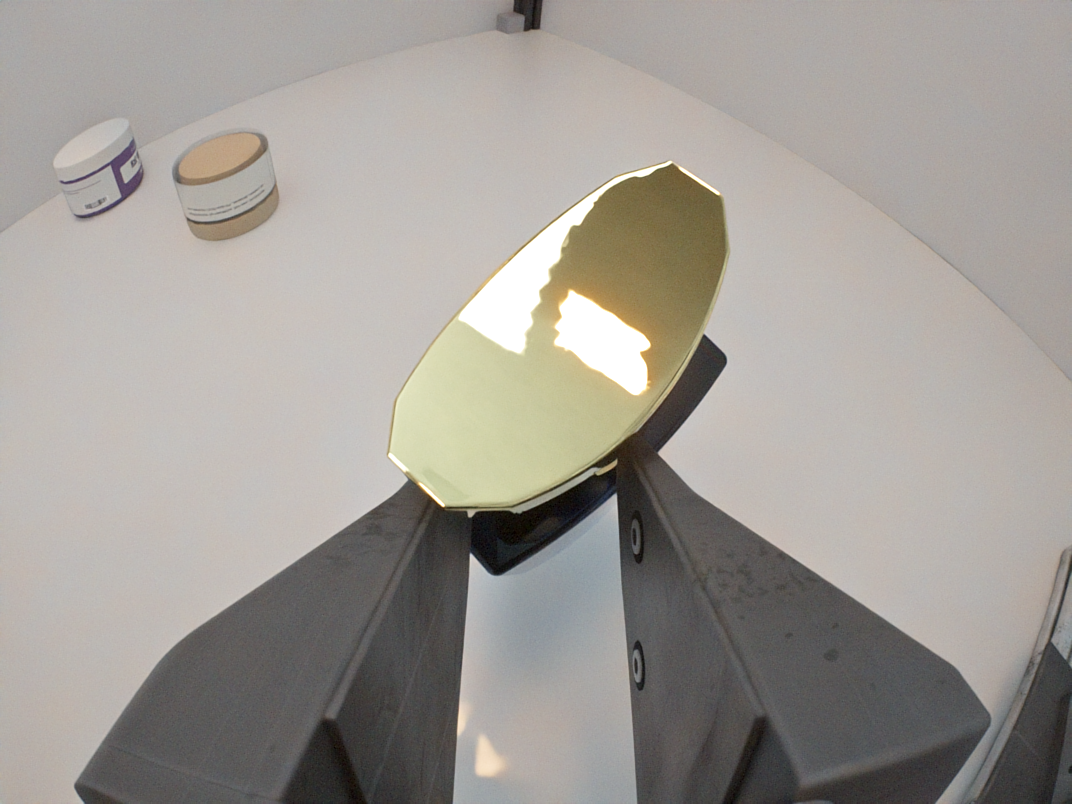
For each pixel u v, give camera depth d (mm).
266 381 309
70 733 171
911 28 356
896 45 380
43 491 246
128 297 343
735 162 507
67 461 261
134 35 385
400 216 408
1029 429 337
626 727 216
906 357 367
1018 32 268
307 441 289
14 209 395
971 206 408
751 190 477
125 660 203
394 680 55
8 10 245
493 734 211
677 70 597
